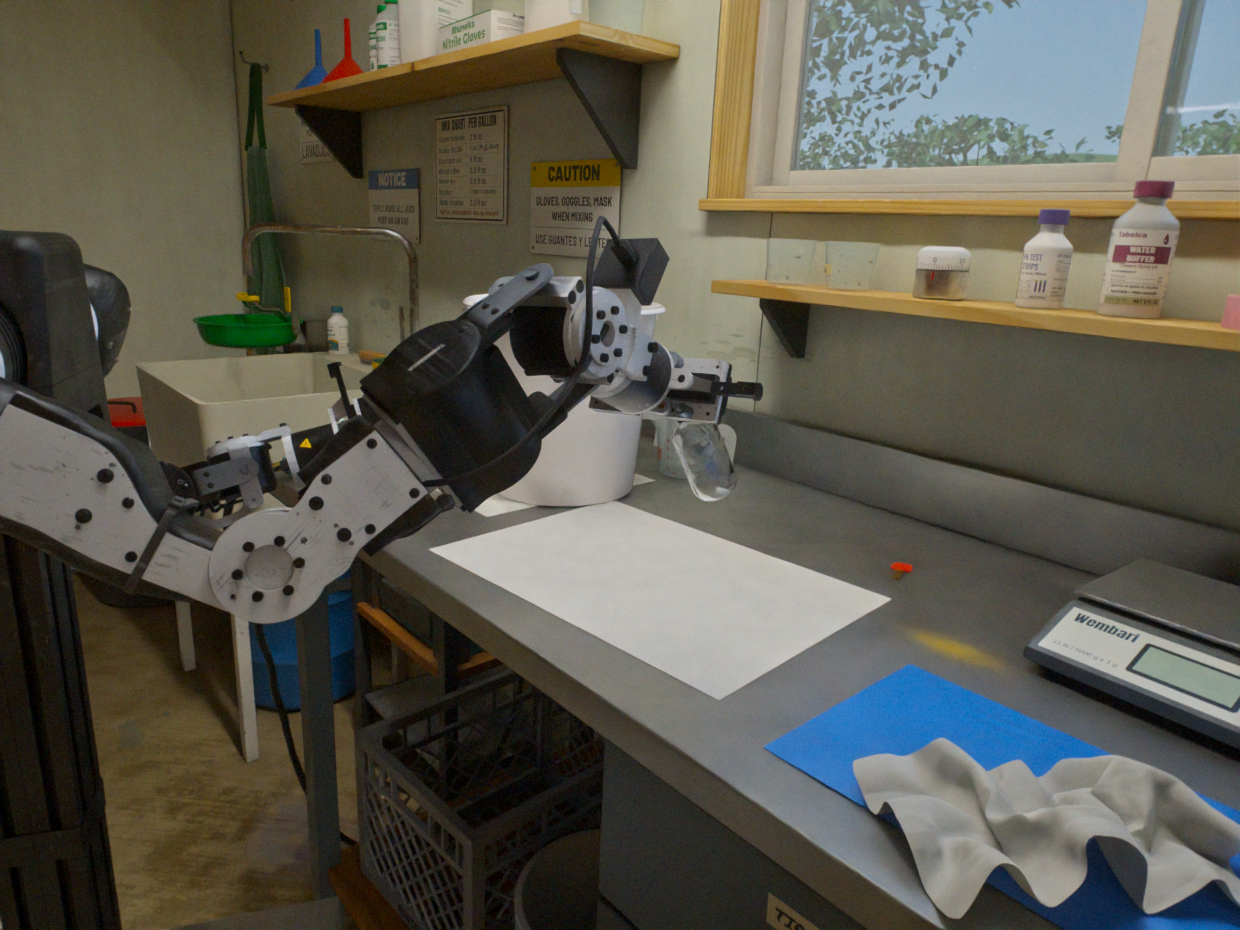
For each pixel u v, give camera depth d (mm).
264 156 2655
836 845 515
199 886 1607
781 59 1348
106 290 674
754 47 1325
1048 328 865
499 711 1529
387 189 2168
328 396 1874
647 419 1514
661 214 1438
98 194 2724
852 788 568
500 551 954
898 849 514
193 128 2860
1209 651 688
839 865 503
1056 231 896
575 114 1572
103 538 413
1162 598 764
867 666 735
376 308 2328
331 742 1348
